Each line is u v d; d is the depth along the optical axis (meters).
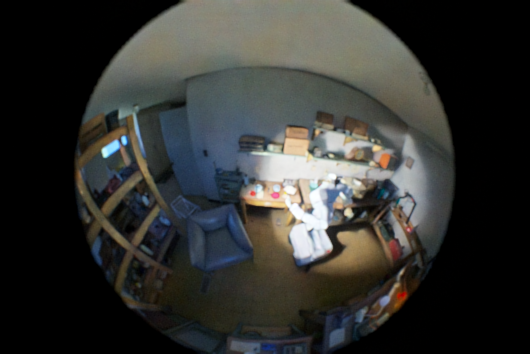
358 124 1.019
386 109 0.964
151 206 0.937
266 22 0.222
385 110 0.981
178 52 0.335
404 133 1.044
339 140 1.431
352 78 0.705
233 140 1.561
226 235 1.281
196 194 2.413
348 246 1.475
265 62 0.844
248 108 1.307
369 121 1.174
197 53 0.460
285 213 2.226
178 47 0.274
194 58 0.528
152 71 0.389
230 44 0.446
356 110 1.138
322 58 0.547
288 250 1.559
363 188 1.316
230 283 1.044
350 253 1.344
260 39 0.409
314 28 0.210
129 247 0.389
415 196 0.820
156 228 1.132
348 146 1.460
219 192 1.883
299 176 1.828
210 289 0.897
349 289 0.779
